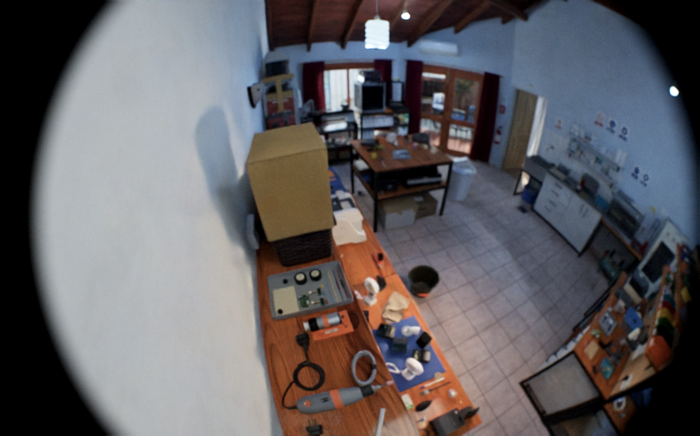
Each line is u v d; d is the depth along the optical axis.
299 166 0.520
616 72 1.393
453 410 0.833
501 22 2.901
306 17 2.789
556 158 3.205
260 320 0.588
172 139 0.262
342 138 4.911
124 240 0.135
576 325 1.680
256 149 0.534
